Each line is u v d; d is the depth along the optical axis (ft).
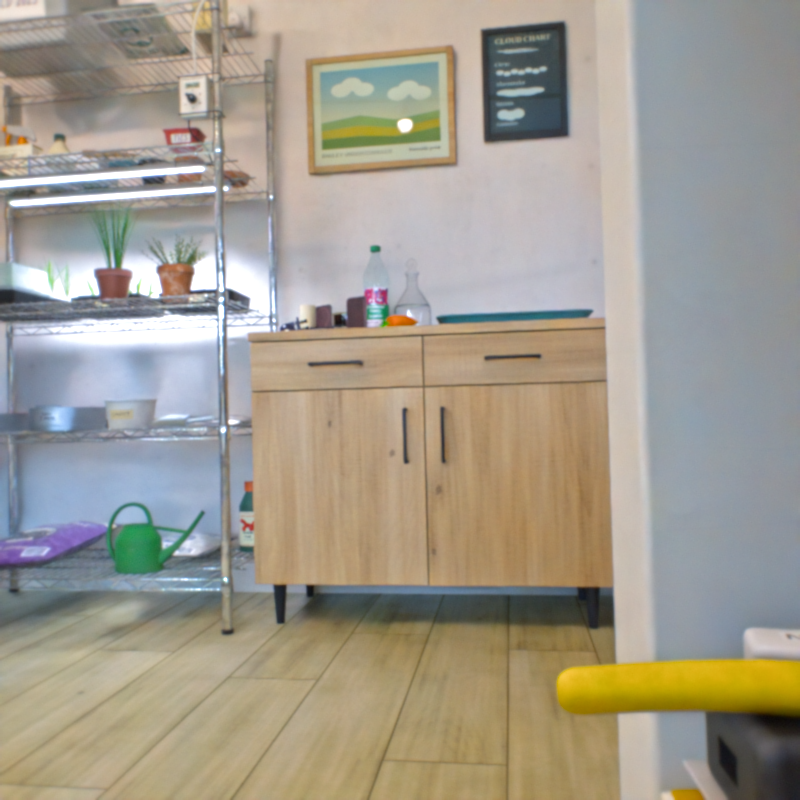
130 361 8.054
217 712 4.555
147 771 3.804
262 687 4.963
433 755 3.903
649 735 0.844
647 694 0.702
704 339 0.845
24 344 8.238
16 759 3.978
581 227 7.399
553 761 3.803
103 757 3.976
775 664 0.676
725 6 0.853
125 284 6.743
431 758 3.870
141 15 6.764
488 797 3.460
